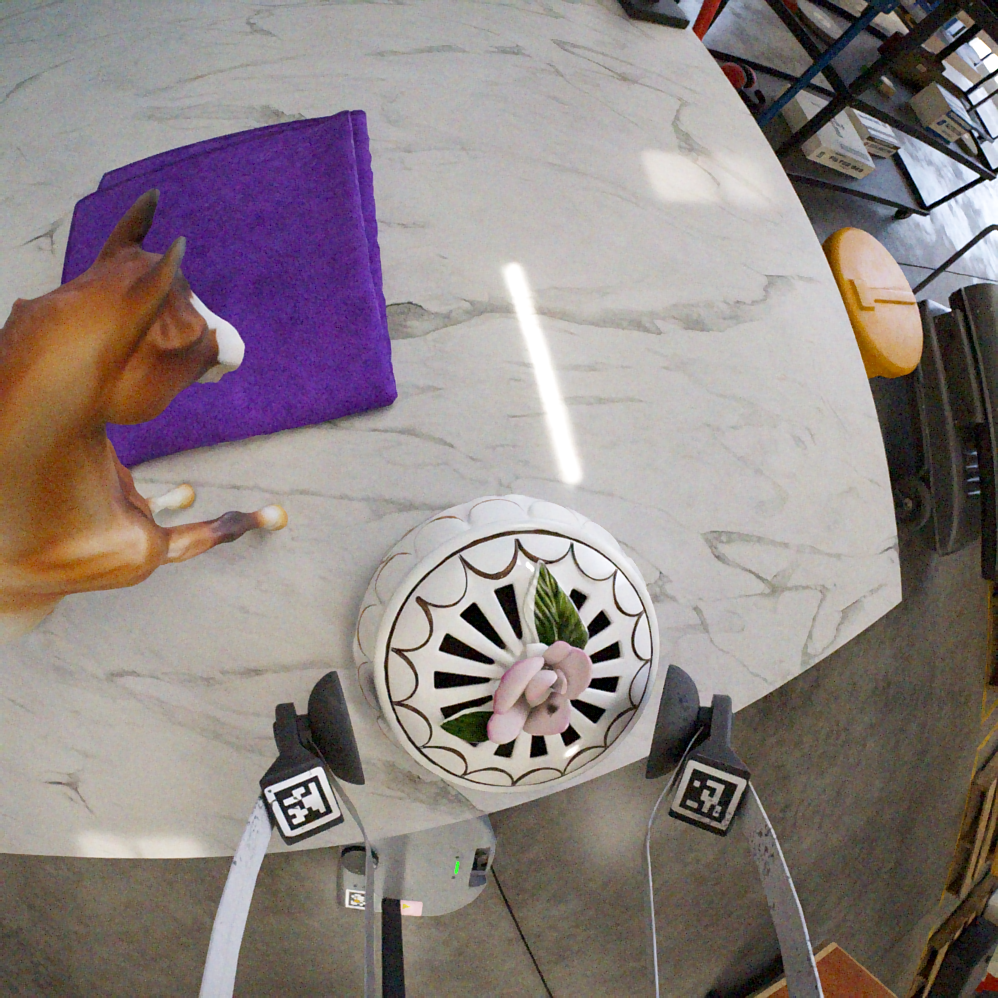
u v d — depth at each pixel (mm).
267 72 189
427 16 211
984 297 823
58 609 162
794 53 1358
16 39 141
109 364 52
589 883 974
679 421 225
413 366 202
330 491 193
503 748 187
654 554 219
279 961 795
